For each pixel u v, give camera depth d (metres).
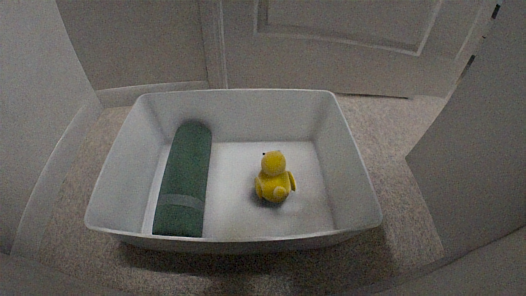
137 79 0.668
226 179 0.554
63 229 0.380
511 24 0.206
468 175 0.372
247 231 0.462
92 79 0.625
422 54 0.696
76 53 0.526
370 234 0.466
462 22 0.591
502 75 0.261
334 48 0.688
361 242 0.452
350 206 0.407
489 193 0.303
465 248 0.343
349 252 0.435
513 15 0.193
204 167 0.475
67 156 0.510
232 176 0.561
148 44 0.574
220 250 0.360
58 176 0.459
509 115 0.255
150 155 0.524
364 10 0.575
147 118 0.514
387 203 0.526
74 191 0.465
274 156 0.457
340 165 0.465
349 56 0.714
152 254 0.398
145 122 0.502
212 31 0.564
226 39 0.637
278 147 0.641
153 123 0.543
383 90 0.848
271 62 0.722
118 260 0.370
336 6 0.568
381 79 0.800
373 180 0.578
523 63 0.202
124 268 0.360
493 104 0.295
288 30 0.638
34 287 0.107
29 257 0.272
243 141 0.641
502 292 0.055
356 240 0.456
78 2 0.397
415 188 0.560
